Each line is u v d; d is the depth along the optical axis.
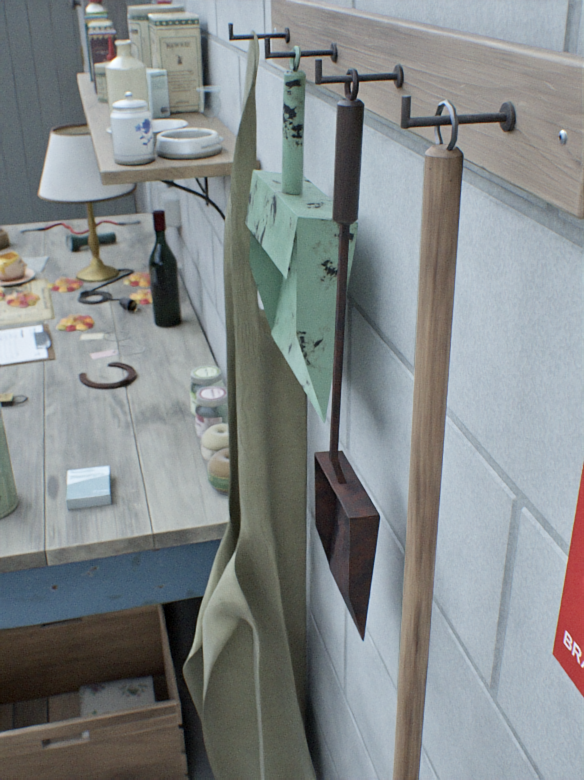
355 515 0.812
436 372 0.593
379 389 0.915
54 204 4.226
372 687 1.096
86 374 2.065
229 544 1.336
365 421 0.979
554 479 0.576
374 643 1.067
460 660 0.785
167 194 2.491
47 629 2.203
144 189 4.331
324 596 1.300
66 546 1.479
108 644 2.270
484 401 0.668
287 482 1.294
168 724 1.918
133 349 2.186
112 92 1.483
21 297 2.470
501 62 0.535
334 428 0.828
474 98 0.577
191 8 1.830
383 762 1.089
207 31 1.672
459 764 0.820
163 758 1.960
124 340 2.236
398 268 0.813
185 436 1.799
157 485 1.639
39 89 3.983
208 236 2.003
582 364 0.525
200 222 2.105
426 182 0.542
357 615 0.864
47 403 1.939
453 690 0.812
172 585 1.611
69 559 1.490
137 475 1.671
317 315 0.851
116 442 1.782
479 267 0.646
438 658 0.841
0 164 4.086
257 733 1.466
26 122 4.032
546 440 0.580
